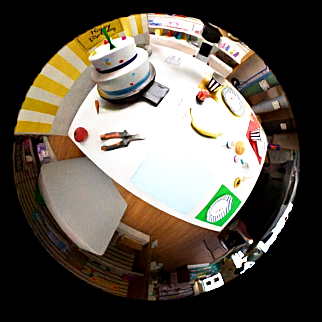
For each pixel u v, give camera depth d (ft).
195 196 1.120
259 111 2.458
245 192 1.135
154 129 1.052
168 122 1.041
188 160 1.070
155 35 1.653
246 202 1.685
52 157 3.270
